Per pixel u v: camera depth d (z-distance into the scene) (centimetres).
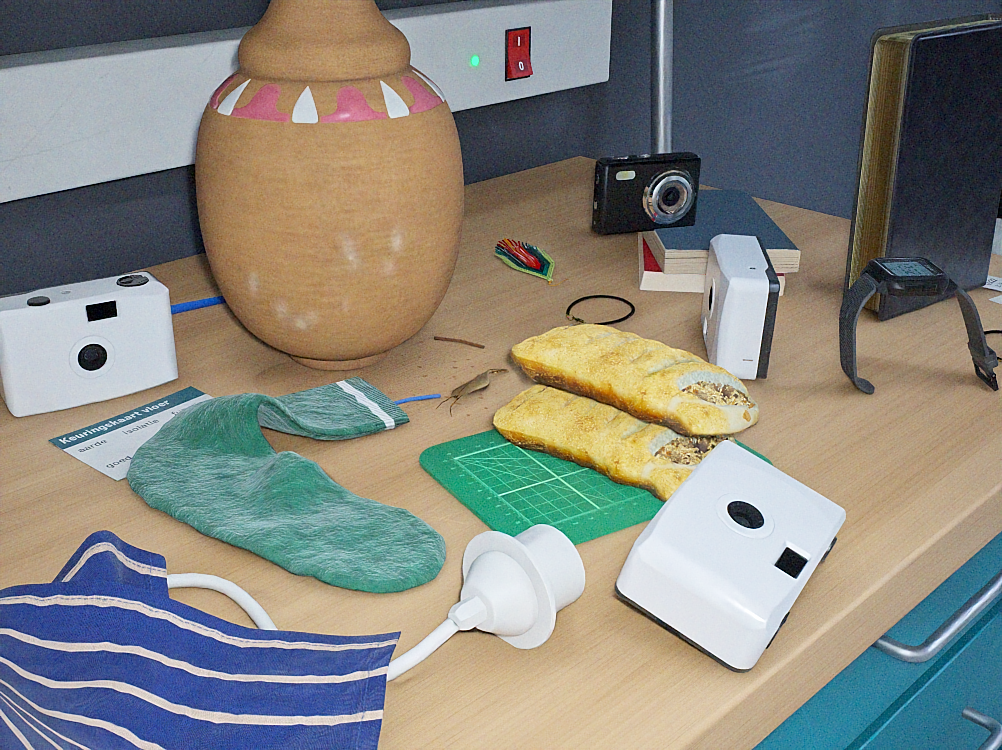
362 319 76.8
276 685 51.0
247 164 72.6
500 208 118.9
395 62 74.8
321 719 49.1
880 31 86.0
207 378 81.4
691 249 95.8
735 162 166.5
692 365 67.6
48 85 87.4
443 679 52.7
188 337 88.0
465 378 81.8
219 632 53.9
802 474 69.9
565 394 71.4
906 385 81.3
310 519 63.3
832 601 58.3
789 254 96.4
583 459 69.0
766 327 79.4
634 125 147.9
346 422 73.8
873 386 80.4
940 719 91.3
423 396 78.6
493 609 52.2
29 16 90.8
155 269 101.6
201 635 53.4
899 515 65.7
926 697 87.1
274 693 50.5
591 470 69.4
